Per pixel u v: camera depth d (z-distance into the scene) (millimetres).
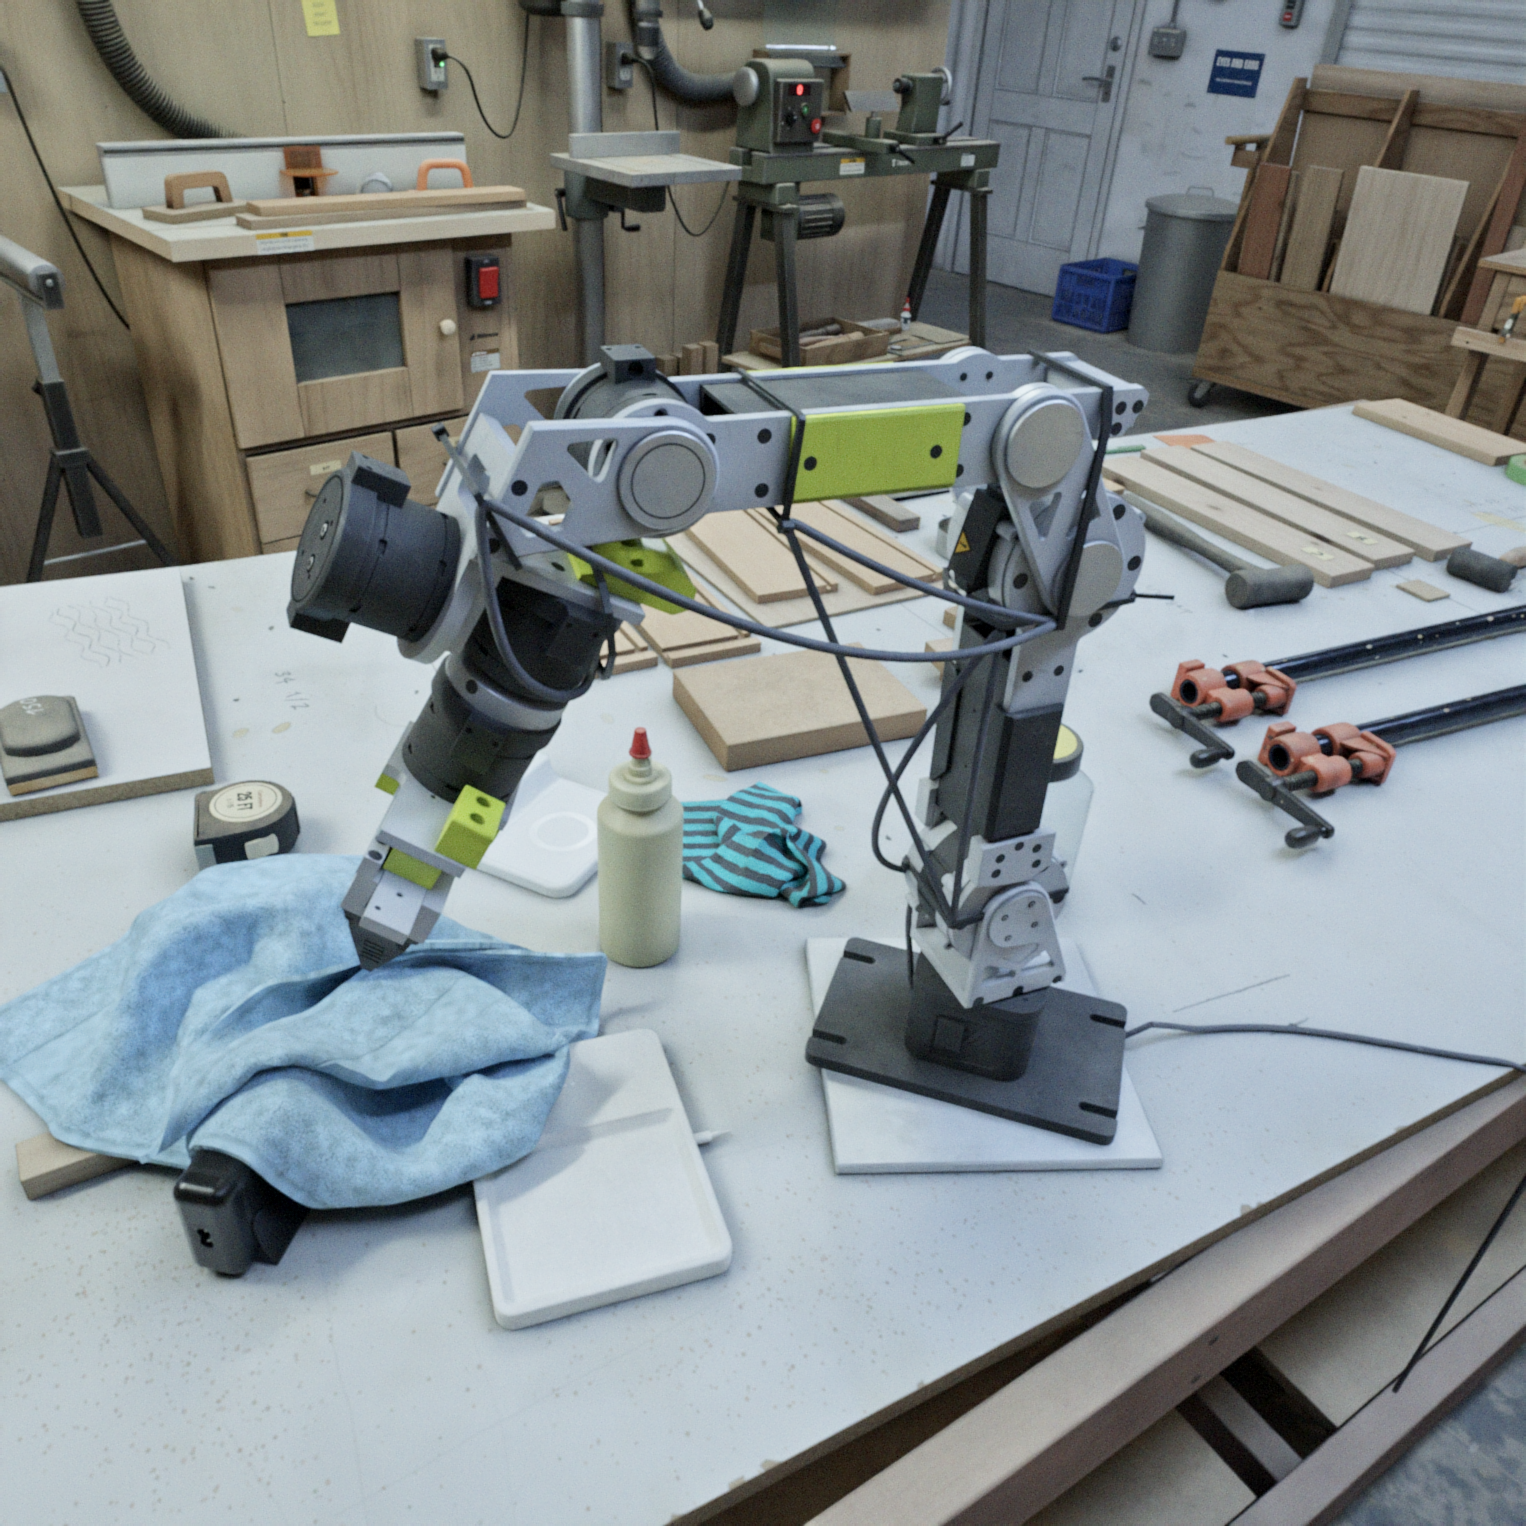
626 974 903
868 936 956
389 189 2534
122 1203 716
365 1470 600
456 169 2787
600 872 879
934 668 1334
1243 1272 745
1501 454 2057
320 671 1247
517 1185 733
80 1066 792
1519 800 1181
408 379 2636
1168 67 5578
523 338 3435
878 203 4140
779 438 515
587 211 3059
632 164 2817
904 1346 671
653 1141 767
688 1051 843
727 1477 607
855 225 4112
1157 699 1251
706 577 1484
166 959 786
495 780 565
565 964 838
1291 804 1107
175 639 1246
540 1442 616
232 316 2332
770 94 3244
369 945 565
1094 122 5926
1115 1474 1106
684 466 493
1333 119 4421
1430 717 1245
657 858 855
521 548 488
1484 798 1180
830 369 572
